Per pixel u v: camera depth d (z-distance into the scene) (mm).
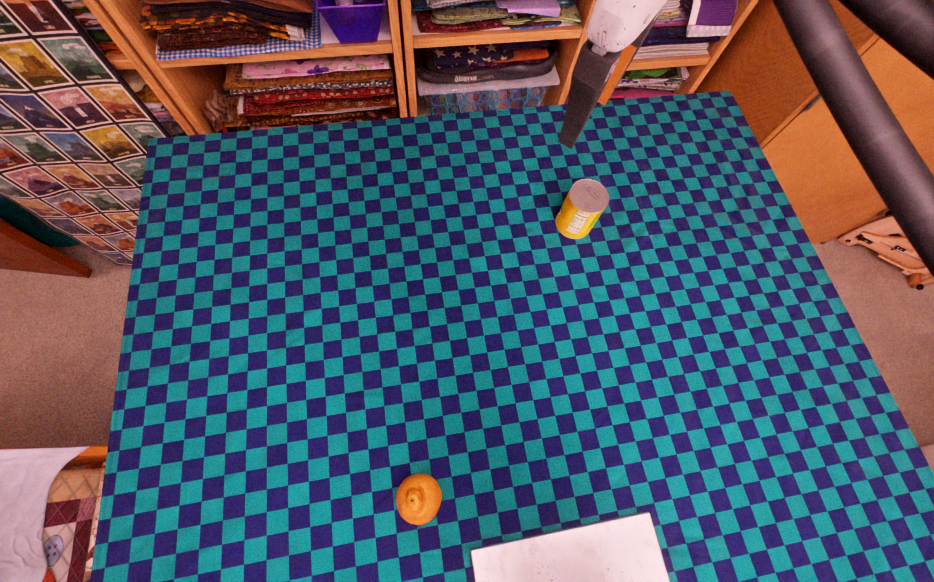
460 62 1052
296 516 645
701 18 989
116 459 658
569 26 964
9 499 762
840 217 1618
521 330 781
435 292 798
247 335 744
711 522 679
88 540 922
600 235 870
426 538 645
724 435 733
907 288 1836
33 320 1540
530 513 667
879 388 784
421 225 851
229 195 848
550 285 820
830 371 790
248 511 643
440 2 859
